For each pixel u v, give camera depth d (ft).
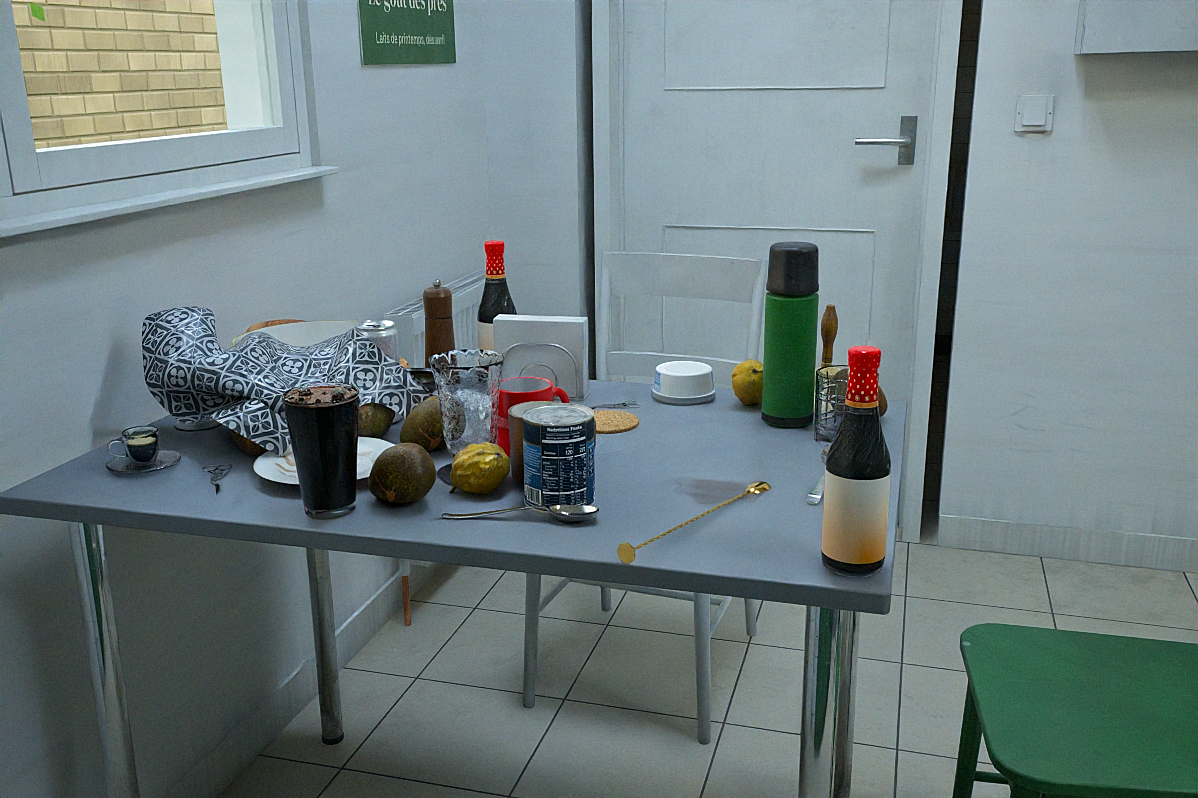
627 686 7.845
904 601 9.022
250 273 6.725
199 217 6.223
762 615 8.815
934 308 9.483
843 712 6.177
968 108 15.362
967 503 9.867
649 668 8.071
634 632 8.575
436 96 9.058
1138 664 5.200
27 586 5.207
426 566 8.713
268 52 6.968
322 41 7.337
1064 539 9.690
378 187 8.208
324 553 6.881
